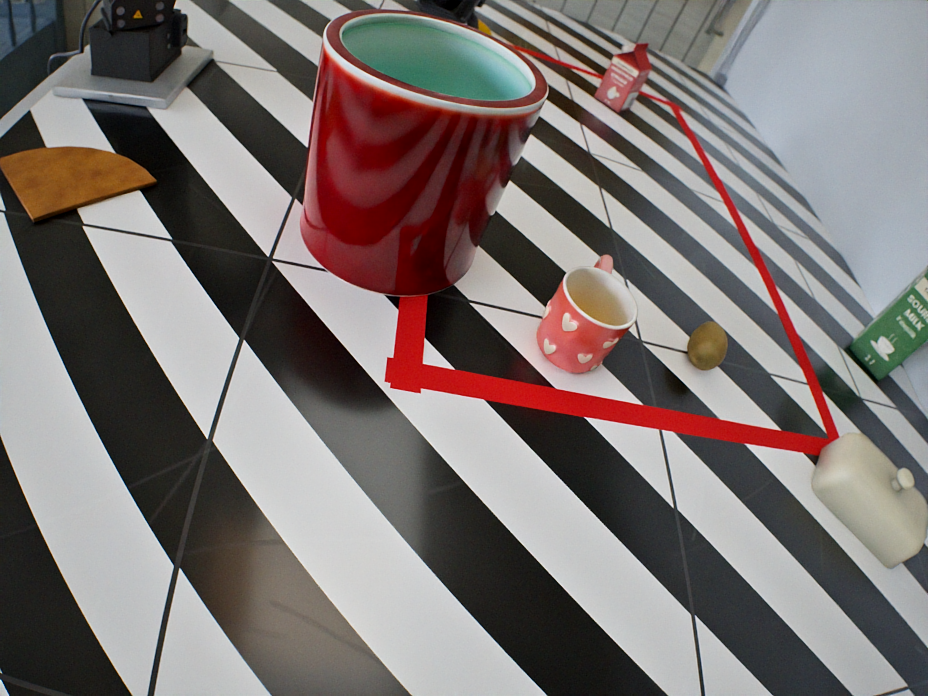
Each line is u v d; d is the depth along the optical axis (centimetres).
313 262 48.9
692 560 41.9
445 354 47.1
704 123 107.5
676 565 41.2
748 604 40.7
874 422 62.3
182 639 28.1
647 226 70.7
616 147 83.3
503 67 45.4
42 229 41.6
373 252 45.1
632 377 52.4
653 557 41.1
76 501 30.4
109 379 36.1
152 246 44.4
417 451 40.7
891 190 80.0
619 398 50.2
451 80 48.8
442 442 41.8
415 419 42.3
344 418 40.5
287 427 38.6
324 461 38.0
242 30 74.0
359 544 35.2
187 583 30.1
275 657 29.3
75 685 24.2
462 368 46.7
